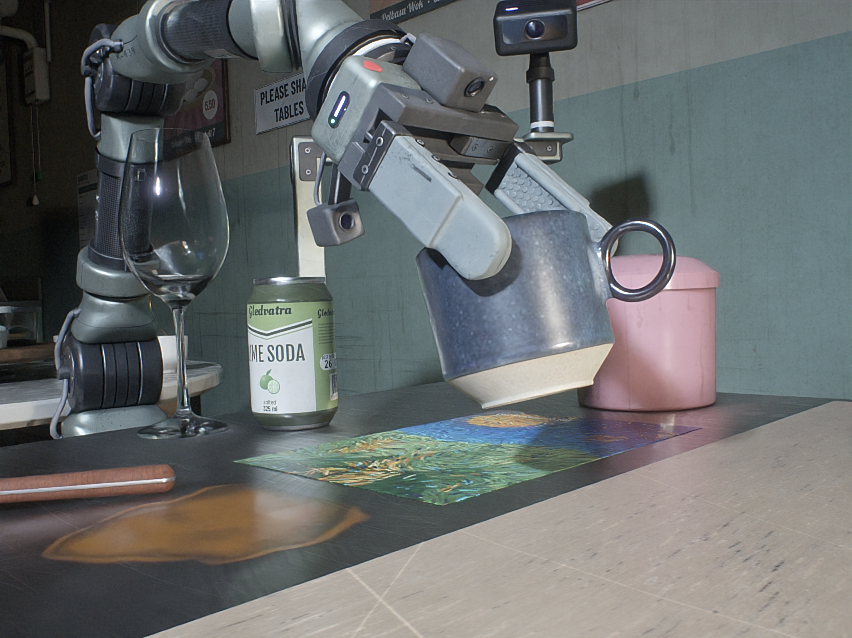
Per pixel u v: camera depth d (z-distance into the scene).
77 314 0.816
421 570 0.284
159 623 0.249
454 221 0.350
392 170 0.366
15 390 1.032
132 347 0.838
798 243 1.226
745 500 0.359
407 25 1.780
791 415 0.592
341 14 0.446
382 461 0.483
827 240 1.197
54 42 3.096
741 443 0.488
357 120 0.392
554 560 0.289
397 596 0.260
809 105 1.206
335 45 0.420
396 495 0.398
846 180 1.175
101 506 0.401
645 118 1.393
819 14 1.190
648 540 0.308
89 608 0.264
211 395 2.418
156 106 0.729
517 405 0.705
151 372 0.843
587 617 0.237
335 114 0.399
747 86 1.269
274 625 0.241
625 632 0.226
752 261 1.276
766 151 1.253
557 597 0.254
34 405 0.894
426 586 0.268
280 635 0.233
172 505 0.398
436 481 0.424
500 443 0.525
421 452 0.506
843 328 1.187
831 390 1.203
